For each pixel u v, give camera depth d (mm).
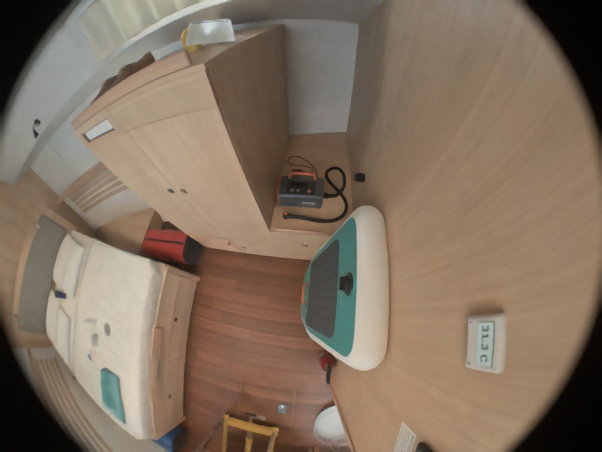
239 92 406
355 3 368
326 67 914
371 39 517
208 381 1017
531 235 80
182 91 278
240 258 1521
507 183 114
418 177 336
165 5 223
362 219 509
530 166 77
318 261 946
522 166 89
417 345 249
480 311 135
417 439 113
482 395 70
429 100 257
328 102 1121
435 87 227
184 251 1284
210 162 499
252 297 1368
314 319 796
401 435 152
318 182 932
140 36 330
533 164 73
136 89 245
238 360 1125
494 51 69
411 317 299
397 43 320
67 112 452
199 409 867
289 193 907
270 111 730
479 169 161
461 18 86
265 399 968
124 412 374
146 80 233
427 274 278
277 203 1029
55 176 743
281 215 993
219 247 1447
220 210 795
